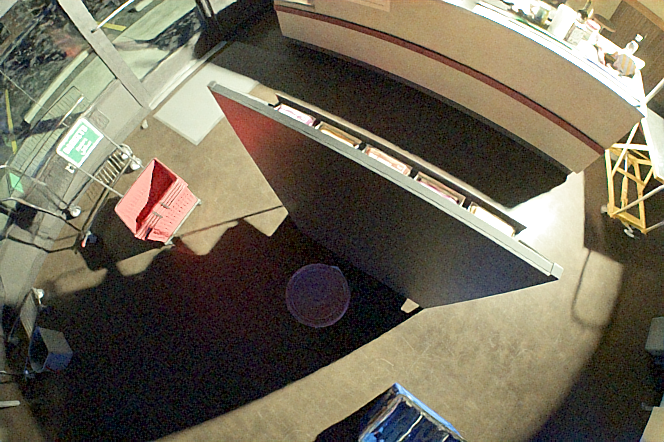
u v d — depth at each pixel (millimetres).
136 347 1461
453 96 1914
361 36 1874
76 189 1786
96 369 1382
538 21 1235
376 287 1604
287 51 2333
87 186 1889
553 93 1377
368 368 1450
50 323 1471
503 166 1869
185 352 1467
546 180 1831
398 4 1470
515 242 447
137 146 2018
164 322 1527
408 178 490
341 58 2256
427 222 546
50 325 1465
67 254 1683
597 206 1756
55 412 1202
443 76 1807
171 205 1509
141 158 1969
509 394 1361
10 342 1349
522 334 1480
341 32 1932
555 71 1251
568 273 1594
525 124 1715
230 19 2316
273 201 1798
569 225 1709
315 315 1328
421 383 1413
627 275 1563
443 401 1371
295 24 2078
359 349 1487
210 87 590
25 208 1336
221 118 2063
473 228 457
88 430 1200
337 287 1373
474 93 1774
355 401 1386
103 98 1644
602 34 2057
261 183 1846
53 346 1244
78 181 1788
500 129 1947
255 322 1540
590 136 1420
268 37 2438
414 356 1466
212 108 2103
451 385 1401
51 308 1498
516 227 679
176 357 1454
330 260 1662
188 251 1689
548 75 1303
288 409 1369
